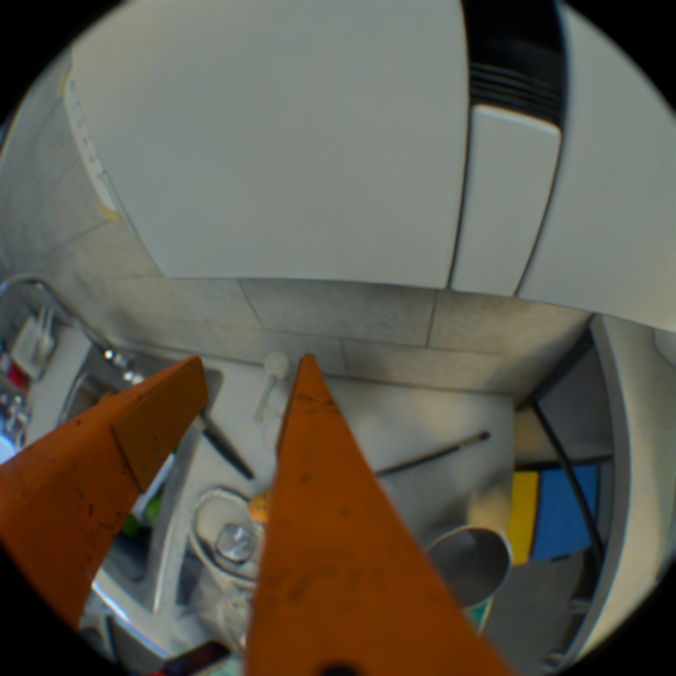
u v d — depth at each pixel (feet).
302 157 0.191
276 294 0.937
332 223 0.242
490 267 0.239
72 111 0.287
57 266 1.099
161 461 0.194
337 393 1.300
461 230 0.220
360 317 0.946
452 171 0.175
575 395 1.056
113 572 0.683
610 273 0.185
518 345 0.870
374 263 0.272
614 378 0.498
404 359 1.105
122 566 0.776
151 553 0.824
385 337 1.010
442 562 0.771
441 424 1.142
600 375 0.875
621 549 0.209
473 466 1.006
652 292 0.168
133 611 0.537
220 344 1.365
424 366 1.117
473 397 1.190
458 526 0.623
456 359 1.027
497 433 1.068
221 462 1.144
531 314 0.736
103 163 0.190
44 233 0.825
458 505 0.919
